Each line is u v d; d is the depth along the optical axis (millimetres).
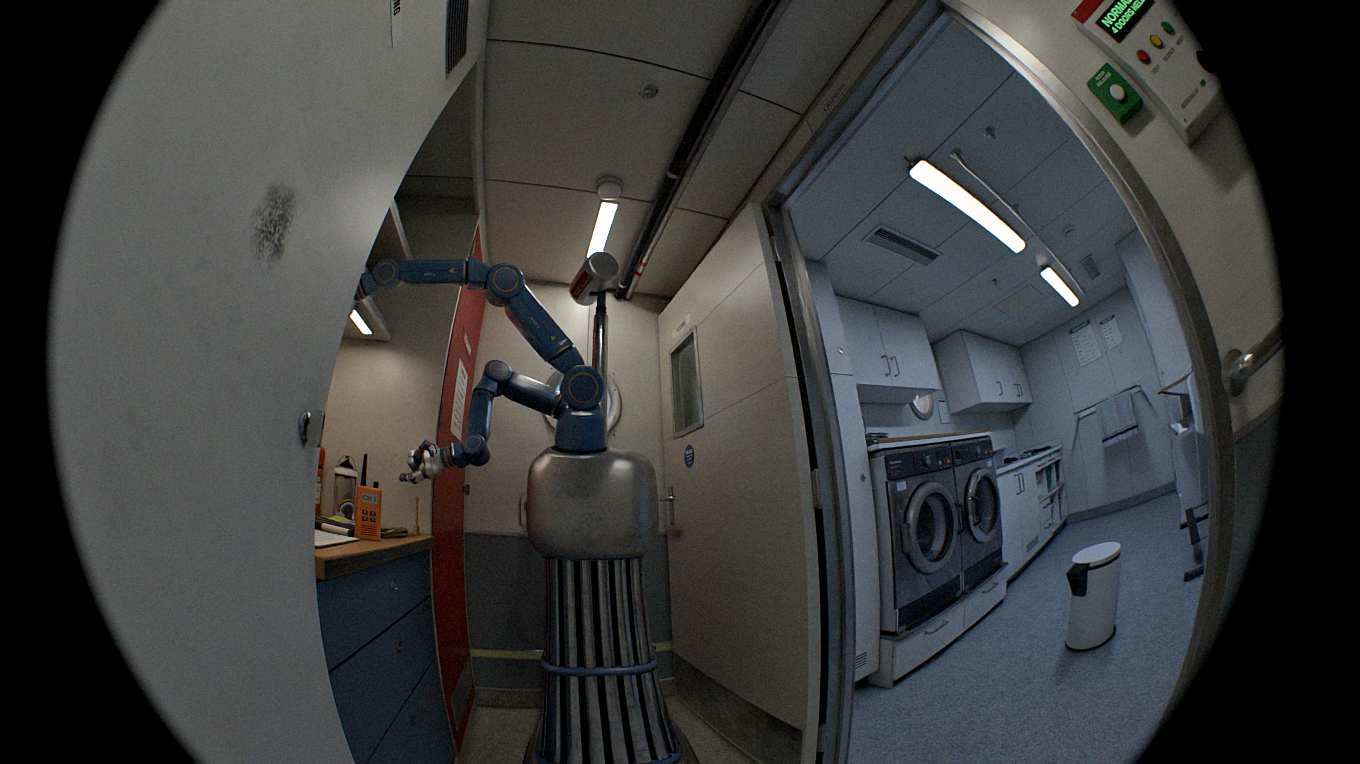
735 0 730
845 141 1036
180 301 118
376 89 358
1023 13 293
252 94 132
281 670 160
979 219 1406
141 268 65
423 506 939
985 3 371
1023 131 927
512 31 769
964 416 2864
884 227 1619
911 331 2393
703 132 1190
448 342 1148
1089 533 1664
